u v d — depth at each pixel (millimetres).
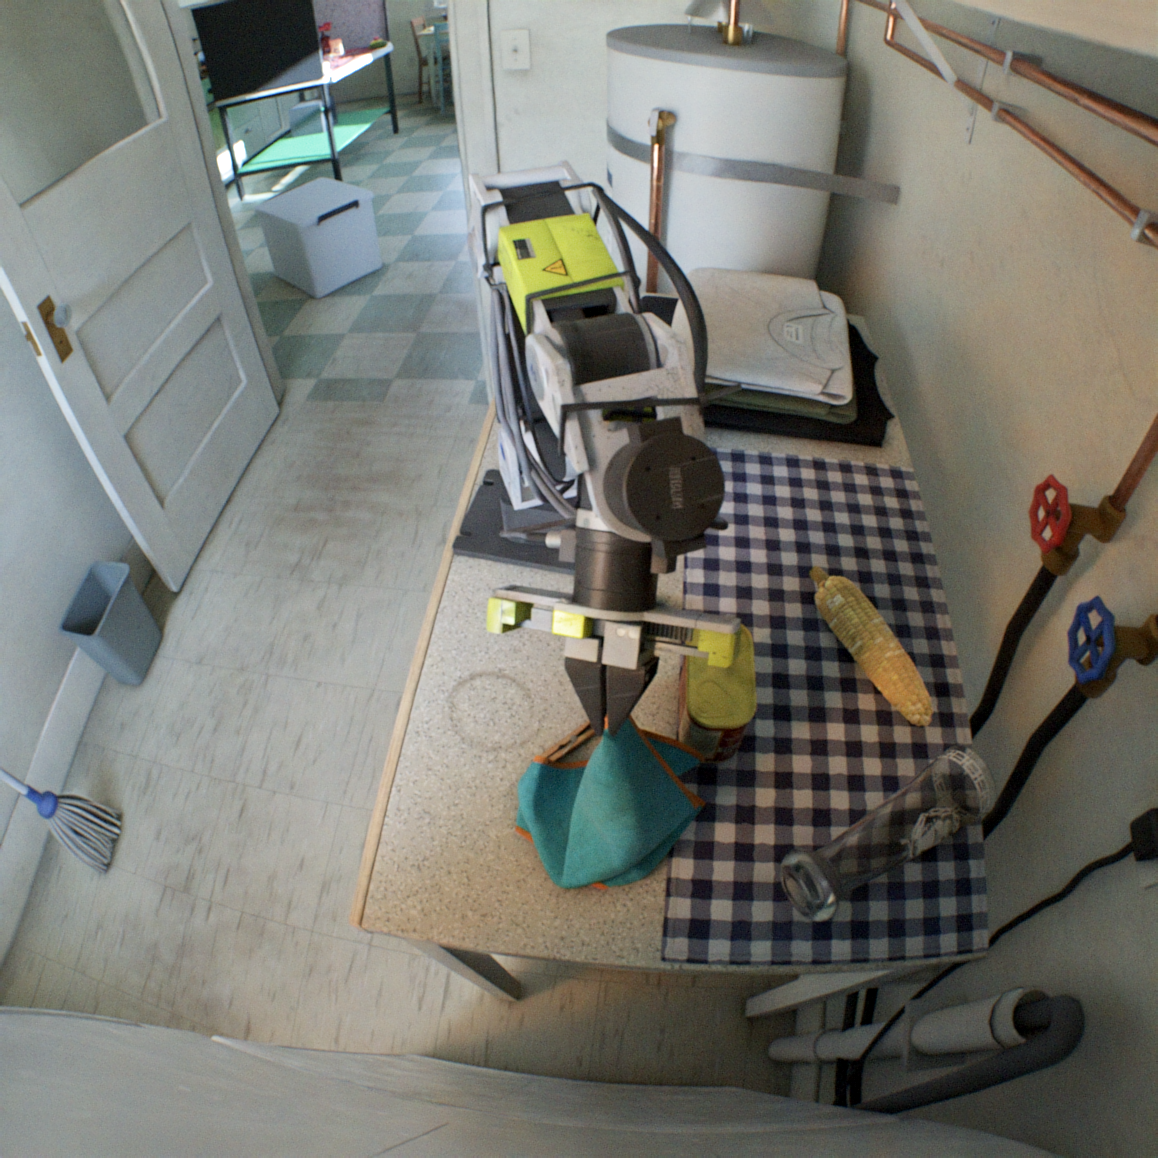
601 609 443
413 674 683
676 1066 1149
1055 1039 354
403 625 1805
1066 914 474
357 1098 382
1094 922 429
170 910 1313
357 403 2376
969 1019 487
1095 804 475
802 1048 935
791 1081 1101
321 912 1346
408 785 612
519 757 629
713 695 574
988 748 712
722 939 523
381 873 561
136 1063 256
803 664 682
